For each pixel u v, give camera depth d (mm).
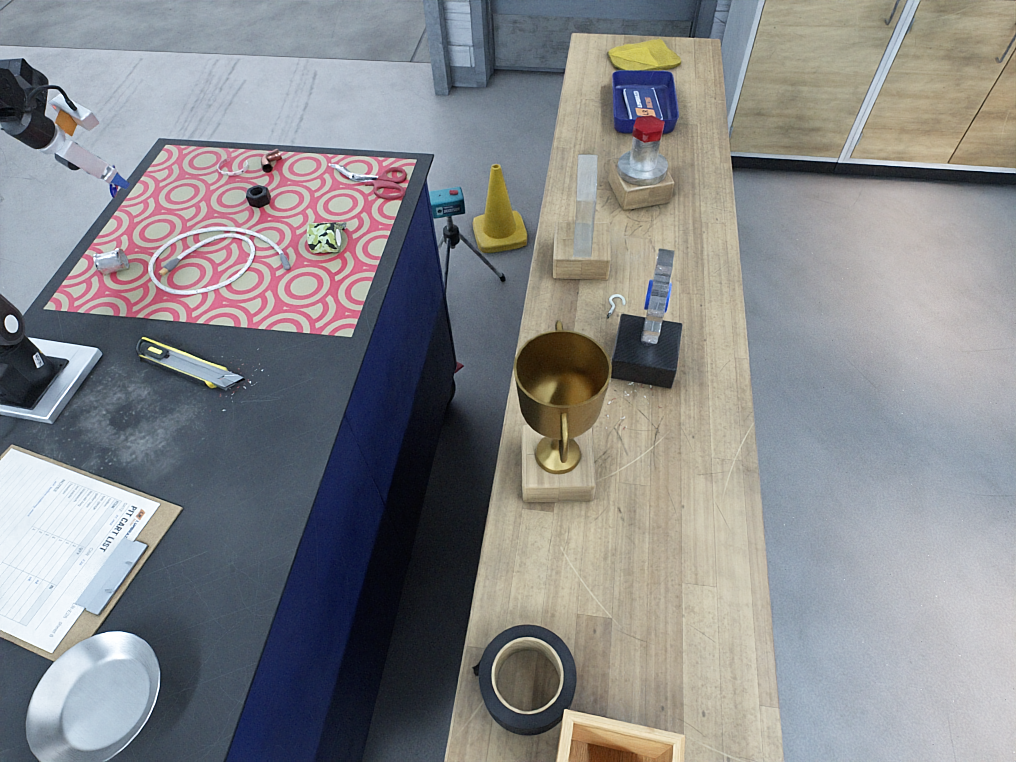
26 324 1142
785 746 1531
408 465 1525
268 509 920
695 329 1090
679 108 1470
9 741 756
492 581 851
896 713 1564
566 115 1467
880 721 1556
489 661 746
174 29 3691
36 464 968
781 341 2242
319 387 1043
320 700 1092
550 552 871
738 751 729
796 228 2573
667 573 850
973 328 2251
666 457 950
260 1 3863
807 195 2687
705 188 1304
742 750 730
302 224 1273
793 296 2362
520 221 2592
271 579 861
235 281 1187
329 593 1087
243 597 848
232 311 1143
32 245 2647
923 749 1519
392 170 1359
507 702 766
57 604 843
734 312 1110
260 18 3736
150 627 828
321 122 3100
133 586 860
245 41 3584
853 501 1889
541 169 2839
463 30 3027
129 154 2996
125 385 1056
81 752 732
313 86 3290
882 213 2610
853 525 1846
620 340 1017
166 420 1014
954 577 1751
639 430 978
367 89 3258
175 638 820
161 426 1008
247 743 840
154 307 1155
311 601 1011
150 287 1184
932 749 1518
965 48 2247
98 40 3644
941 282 2382
